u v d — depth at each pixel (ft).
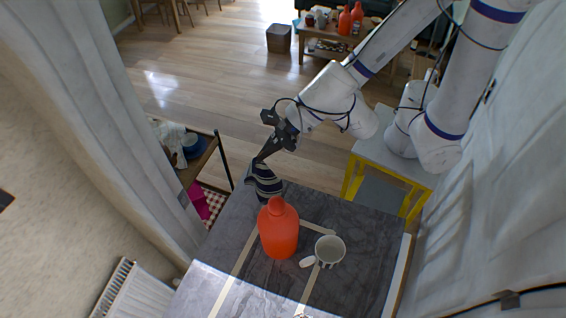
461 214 3.704
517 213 2.182
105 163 1.772
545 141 2.028
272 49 9.872
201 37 10.998
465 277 2.794
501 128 3.055
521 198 2.187
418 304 3.971
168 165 2.402
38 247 2.091
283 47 9.639
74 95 1.310
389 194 5.285
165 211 2.538
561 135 1.851
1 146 1.635
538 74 2.373
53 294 2.324
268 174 3.051
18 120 1.702
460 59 2.141
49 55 1.085
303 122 2.514
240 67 9.530
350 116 2.547
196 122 8.055
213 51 10.258
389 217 3.111
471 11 1.831
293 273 2.798
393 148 3.835
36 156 1.924
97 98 1.481
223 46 10.434
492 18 1.699
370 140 4.024
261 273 2.807
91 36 1.246
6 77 1.542
